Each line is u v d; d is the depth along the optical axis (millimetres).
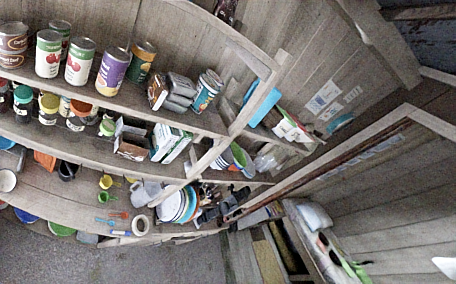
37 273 943
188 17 404
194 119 351
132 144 582
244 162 288
